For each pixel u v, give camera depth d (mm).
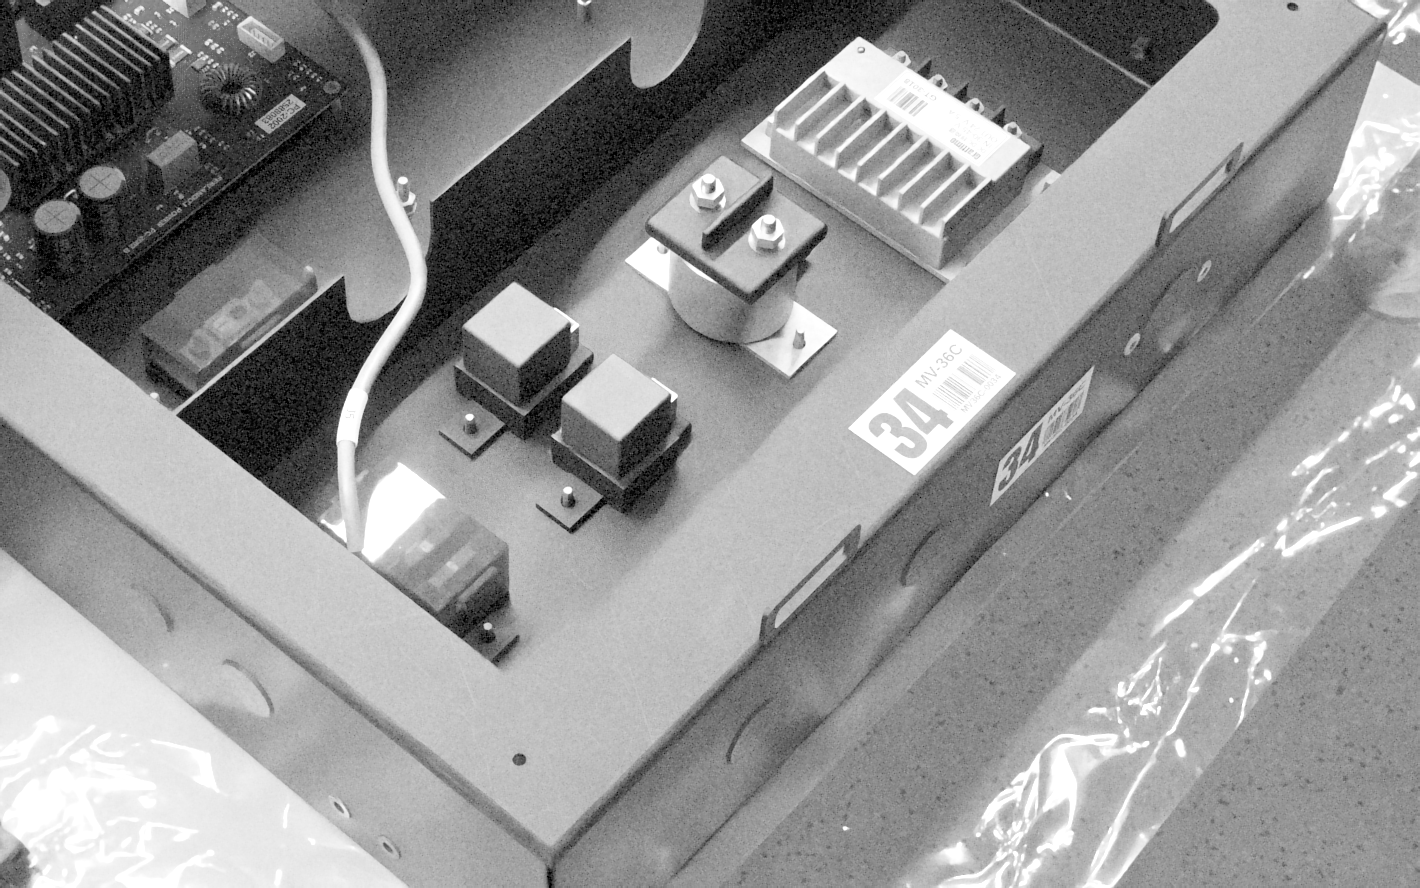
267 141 1136
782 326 1106
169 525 930
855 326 1109
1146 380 1092
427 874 948
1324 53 1064
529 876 886
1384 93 1189
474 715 895
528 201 1102
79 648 1019
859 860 1880
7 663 1015
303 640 908
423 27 1189
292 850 978
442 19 1192
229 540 928
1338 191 1159
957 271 1121
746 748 951
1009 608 1993
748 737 946
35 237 1081
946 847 1888
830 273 1123
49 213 1080
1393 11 1994
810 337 1103
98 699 1008
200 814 984
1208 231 1042
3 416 953
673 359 1097
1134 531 2033
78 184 1088
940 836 1892
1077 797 1912
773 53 1187
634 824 909
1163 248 1012
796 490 947
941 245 1109
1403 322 2144
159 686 1012
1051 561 2016
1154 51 1169
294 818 985
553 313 1056
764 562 930
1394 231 2091
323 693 908
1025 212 1016
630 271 1121
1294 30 1070
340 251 1121
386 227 1129
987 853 1886
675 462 1068
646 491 1063
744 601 922
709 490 1064
